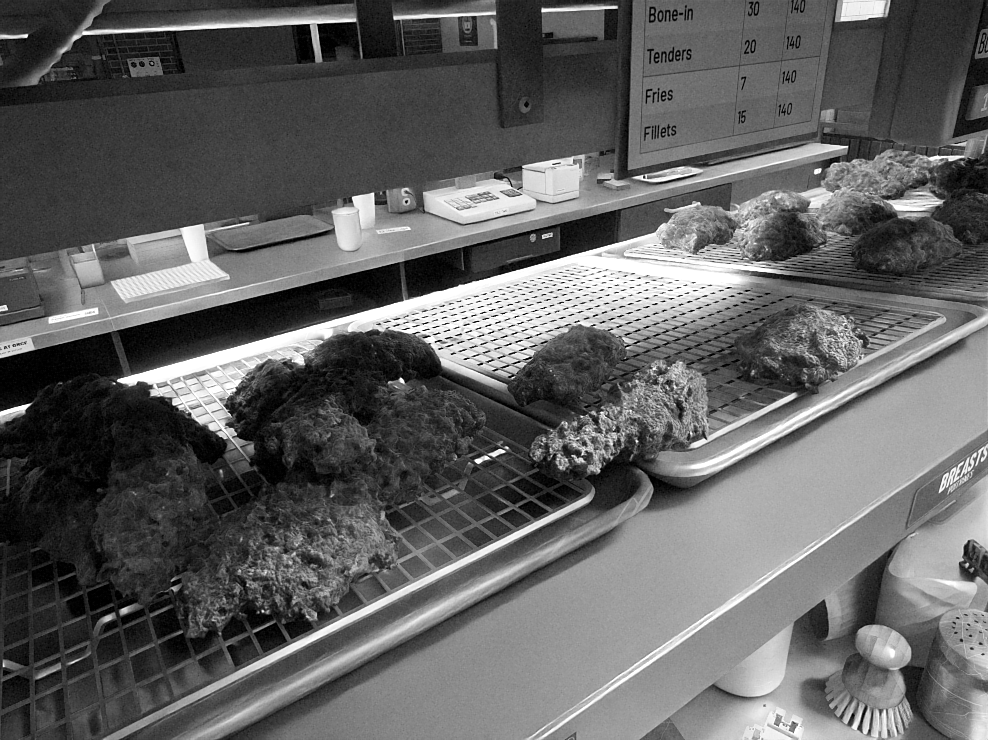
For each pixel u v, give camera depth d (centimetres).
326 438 29.3
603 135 38.2
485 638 28.2
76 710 26.9
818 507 33.8
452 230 253.2
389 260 232.9
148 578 29.4
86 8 36.8
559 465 31.3
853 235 77.8
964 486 39.7
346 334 49.3
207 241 256.7
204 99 26.5
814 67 38.3
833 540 31.6
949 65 38.3
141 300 201.8
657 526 34.0
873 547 34.8
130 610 30.0
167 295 204.6
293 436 30.9
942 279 58.4
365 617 27.7
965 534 85.3
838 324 43.6
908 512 35.9
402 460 34.3
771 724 63.4
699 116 34.6
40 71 37.0
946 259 61.6
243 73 35.2
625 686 25.3
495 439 40.9
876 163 100.8
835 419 42.0
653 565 31.2
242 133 27.7
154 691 27.3
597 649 26.9
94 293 209.6
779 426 36.9
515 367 51.7
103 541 29.6
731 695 66.9
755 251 71.5
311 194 30.1
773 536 32.1
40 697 25.5
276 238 254.2
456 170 33.7
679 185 300.2
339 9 60.0
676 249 83.9
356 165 30.8
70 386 37.3
